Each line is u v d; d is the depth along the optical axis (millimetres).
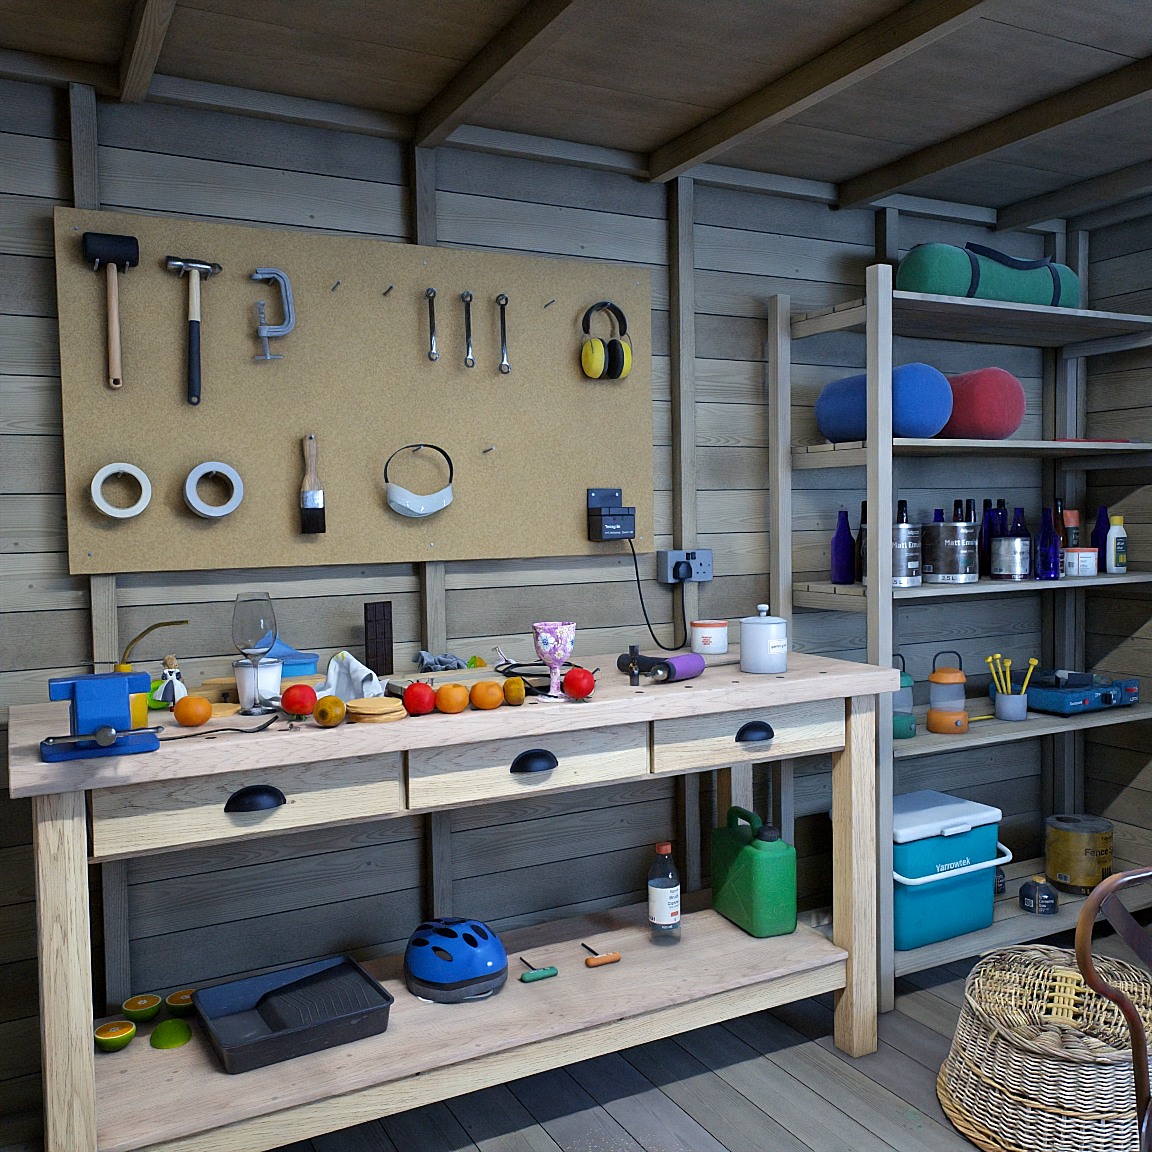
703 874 3065
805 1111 2301
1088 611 3615
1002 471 3556
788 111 2365
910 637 3396
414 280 2539
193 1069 2033
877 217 3256
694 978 2384
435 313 2566
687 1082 2424
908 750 2746
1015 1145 2171
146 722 1909
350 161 2527
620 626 2914
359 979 2285
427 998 2295
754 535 3103
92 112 2230
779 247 3105
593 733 2177
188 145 2362
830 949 2530
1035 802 3687
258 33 2103
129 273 2256
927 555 2967
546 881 2834
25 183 2222
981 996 2304
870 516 2697
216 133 2388
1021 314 2940
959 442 2788
